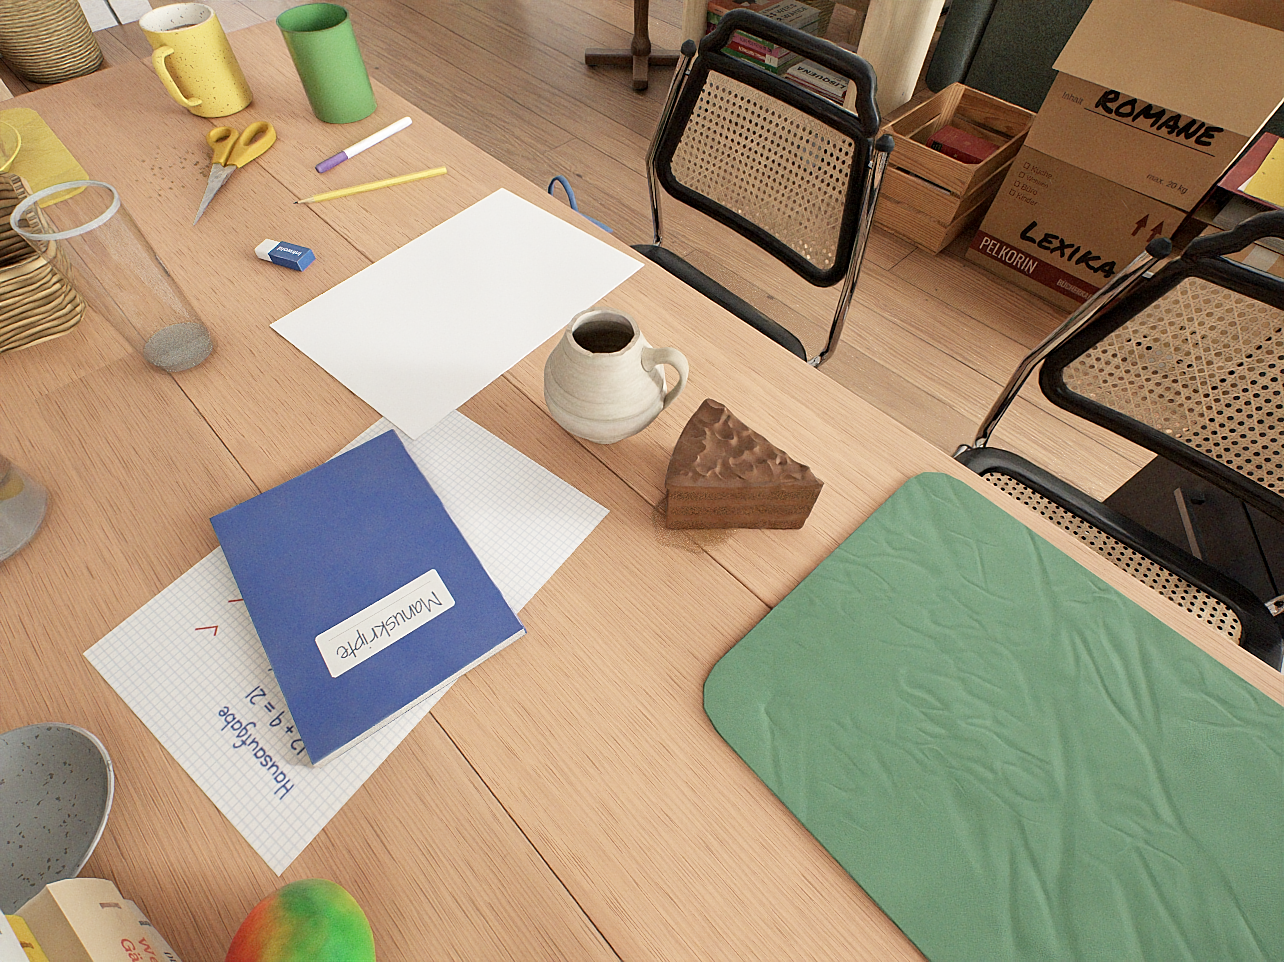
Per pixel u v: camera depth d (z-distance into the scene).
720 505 0.439
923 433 1.482
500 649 0.417
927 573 0.449
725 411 0.446
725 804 0.369
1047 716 0.395
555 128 2.222
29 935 0.265
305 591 0.428
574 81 2.414
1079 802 0.368
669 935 0.334
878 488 0.493
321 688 0.392
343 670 0.399
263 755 0.381
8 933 0.245
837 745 0.384
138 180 0.712
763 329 1.016
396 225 0.672
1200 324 1.480
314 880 0.310
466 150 0.755
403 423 0.522
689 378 0.555
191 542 0.460
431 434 0.517
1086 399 0.785
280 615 0.418
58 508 0.475
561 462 0.504
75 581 0.442
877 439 0.520
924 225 1.818
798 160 0.877
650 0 2.840
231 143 0.737
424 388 0.543
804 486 0.418
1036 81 1.829
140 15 2.668
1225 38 1.212
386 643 0.409
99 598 0.436
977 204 1.849
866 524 0.470
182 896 0.342
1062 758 0.381
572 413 0.453
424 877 0.348
